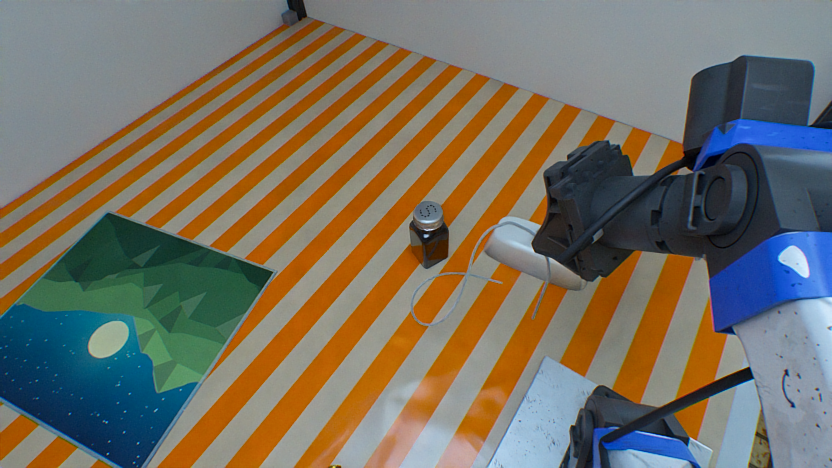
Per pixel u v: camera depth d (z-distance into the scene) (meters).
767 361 0.182
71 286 0.669
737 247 0.203
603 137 0.811
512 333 0.592
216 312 0.630
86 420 0.547
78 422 0.546
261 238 0.709
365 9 1.006
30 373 0.588
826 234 0.168
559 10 0.754
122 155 0.848
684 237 0.281
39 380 0.581
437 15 0.905
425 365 0.571
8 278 0.686
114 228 0.735
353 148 0.826
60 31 0.739
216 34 0.980
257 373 0.576
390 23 0.992
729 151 0.222
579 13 0.738
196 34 0.942
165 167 0.821
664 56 0.707
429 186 0.759
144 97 0.908
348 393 0.555
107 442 0.530
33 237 0.735
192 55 0.955
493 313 0.611
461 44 0.921
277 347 0.596
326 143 0.838
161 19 0.868
